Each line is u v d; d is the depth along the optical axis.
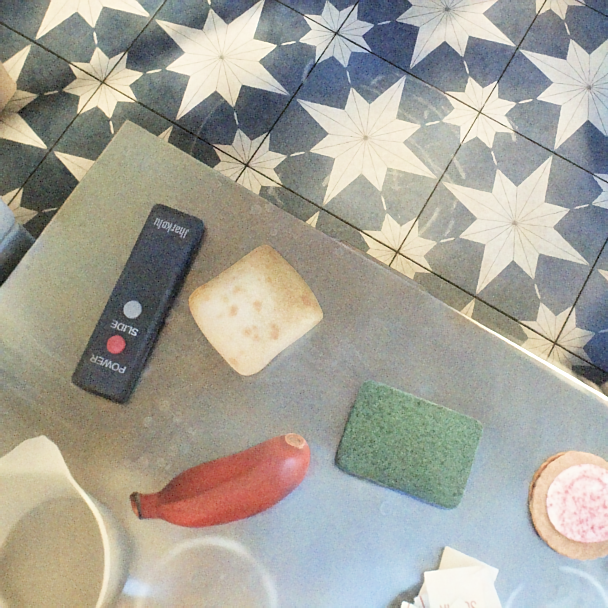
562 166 1.770
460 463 0.716
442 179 1.745
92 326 0.766
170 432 0.741
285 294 0.747
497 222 1.722
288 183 1.722
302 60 1.811
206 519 0.687
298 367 0.765
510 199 1.740
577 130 1.798
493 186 1.747
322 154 1.746
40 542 0.707
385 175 1.740
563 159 1.775
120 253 0.788
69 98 1.752
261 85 1.787
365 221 1.707
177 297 0.778
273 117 1.766
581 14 1.888
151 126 1.744
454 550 0.718
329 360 0.768
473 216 1.723
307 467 0.698
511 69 1.834
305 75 1.801
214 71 1.791
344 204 1.715
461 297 1.669
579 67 1.846
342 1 1.862
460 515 0.733
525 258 1.702
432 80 1.815
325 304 0.784
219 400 0.752
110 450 0.733
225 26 1.826
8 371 0.749
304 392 0.758
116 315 0.753
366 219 1.708
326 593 0.708
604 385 1.631
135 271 0.767
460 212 1.725
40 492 0.682
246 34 1.823
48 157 1.709
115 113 1.748
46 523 0.712
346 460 0.712
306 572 0.712
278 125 1.761
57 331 0.762
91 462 0.729
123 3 1.829
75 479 0.724
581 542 0.721
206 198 0.810
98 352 0.742
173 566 0.707
